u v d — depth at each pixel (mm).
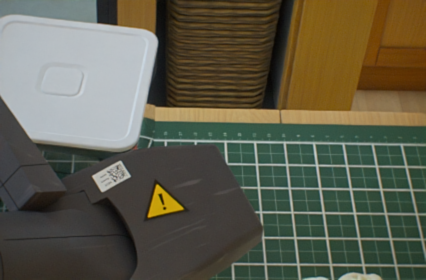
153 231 524
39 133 656
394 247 783
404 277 764
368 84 2192
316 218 798
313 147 850
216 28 1903
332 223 796
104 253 514
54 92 685
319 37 1816
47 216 508
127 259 522
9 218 491
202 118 869
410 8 2010
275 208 802
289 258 770
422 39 2074
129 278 515
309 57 1852
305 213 801
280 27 2078
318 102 1943
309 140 855
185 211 532
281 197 810
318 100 1939
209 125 860
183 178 543
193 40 1928
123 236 534
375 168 838
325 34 1811
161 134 849
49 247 489
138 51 717
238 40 1933
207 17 1887
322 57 1853
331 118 879
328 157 843
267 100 2160
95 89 689
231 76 2007
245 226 540
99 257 510
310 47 1834
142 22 1792
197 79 2012
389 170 837
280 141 852
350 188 821
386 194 819
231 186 552
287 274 760
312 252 775
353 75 1891
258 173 826
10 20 729
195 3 1858
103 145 652
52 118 668
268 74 2215
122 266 516
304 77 1891
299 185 820
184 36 1926
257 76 2010
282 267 764
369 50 2083
